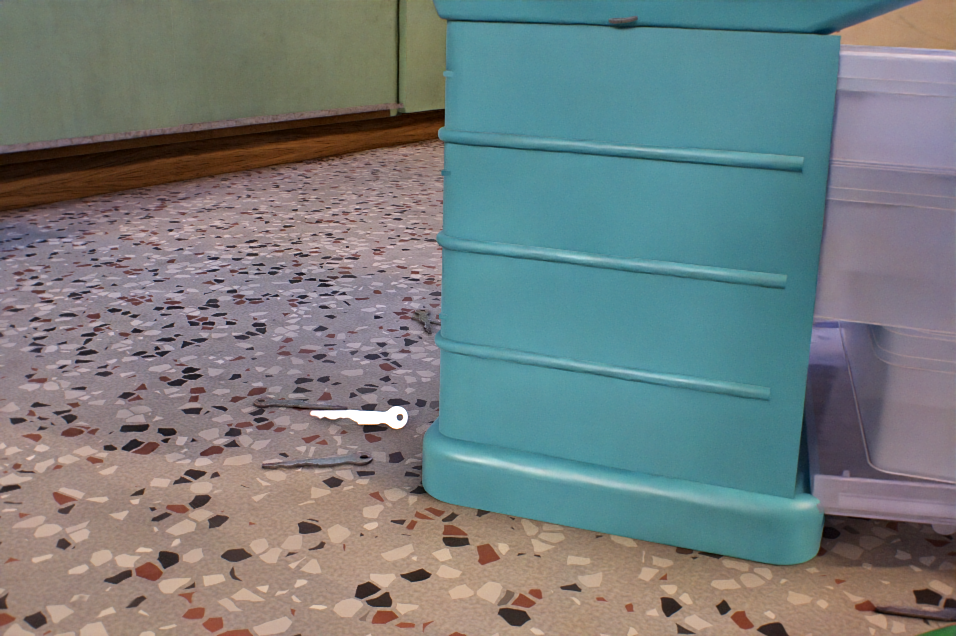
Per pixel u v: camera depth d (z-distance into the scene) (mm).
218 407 555
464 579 395
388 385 598
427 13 1604
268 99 1331
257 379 599
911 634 367
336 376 609
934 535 440
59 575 386
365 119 1549
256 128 1336
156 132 1149
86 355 629
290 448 507
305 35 1370
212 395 572
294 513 442
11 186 1058
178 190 1206
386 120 1646
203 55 1212
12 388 571
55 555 400
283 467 485
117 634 351
